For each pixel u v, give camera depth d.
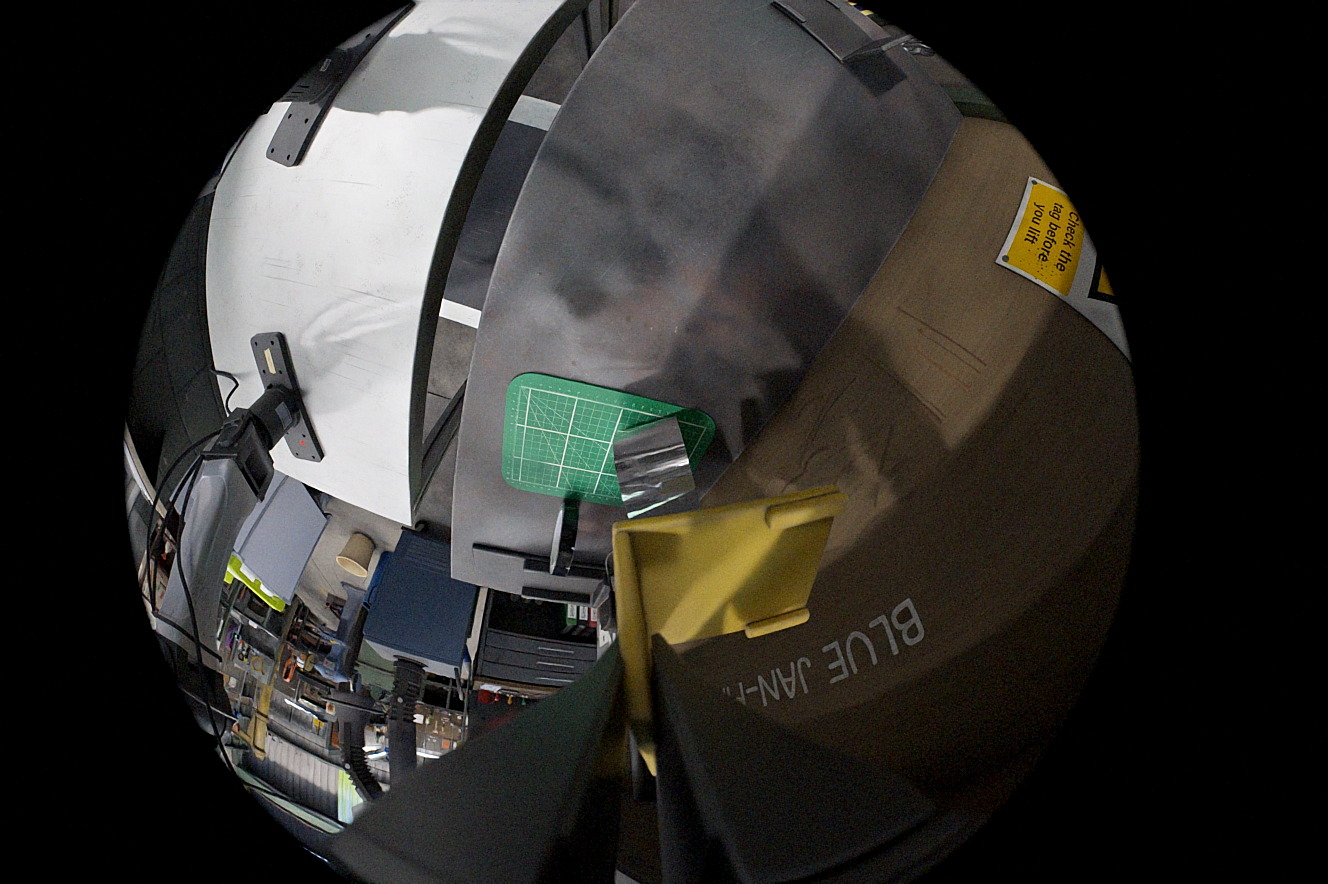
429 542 1.698
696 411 0.354
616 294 0.267
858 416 0.249
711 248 0.241
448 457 1.498
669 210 0.218
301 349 0.230
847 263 0.242
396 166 0.144
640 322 0.286
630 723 0.052
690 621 0.136
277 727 2.501
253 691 2.527
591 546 0.525
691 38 0.103
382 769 3.591
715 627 0.140
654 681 0.065
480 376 0.310
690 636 0.142
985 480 0.130
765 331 0.295
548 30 0.090
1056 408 0.080
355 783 0.628
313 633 4.738
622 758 0.054
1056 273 0.059
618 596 0.083
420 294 0.226
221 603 1.279
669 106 0.154
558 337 0.291
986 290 0.129
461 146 0.148
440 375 1.198
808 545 0.121
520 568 0.544
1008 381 0.118
